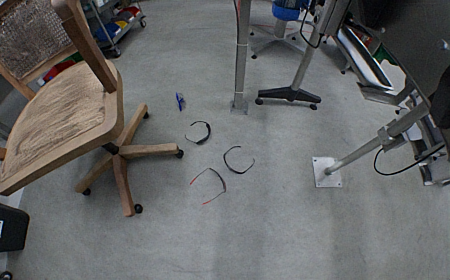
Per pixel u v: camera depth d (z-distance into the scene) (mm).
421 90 146
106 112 329
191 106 1029
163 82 1150
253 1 2091
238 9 1876
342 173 805
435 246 512
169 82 1147
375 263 557
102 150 888
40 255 541
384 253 573
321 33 397
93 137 297
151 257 627
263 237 676
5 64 253
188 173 824
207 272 605
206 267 615
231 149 885
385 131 406
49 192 740
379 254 576
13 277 408
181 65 1242
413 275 469
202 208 743
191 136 926
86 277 538
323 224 687
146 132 944
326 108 1022
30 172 253
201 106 1028
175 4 2111
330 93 1093
